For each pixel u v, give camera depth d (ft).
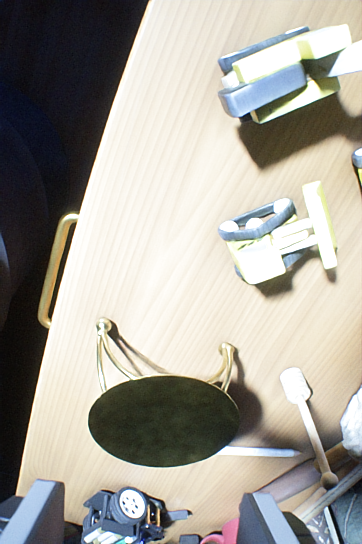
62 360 0.967
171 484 1.317
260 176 0.743
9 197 2.242
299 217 0.792
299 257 0.780
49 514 0.238
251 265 0.696
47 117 3.298
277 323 0.938
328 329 0.959
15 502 0.255
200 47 0.614
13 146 2.481
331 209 0.786
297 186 0.756
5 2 2.778
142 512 1.250
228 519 1.510
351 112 0.681
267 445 1.214
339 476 1.329
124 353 0.963
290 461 1.281
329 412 1.144
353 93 0.662
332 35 0.471
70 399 1.047
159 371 1.002
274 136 0.702
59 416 1.085
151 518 1.416
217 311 0.908
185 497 1.377
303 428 1.178
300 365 1.021
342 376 1.058
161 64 0.627
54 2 2.818
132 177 0.731
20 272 2.542
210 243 0.814
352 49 0.480
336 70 0.515
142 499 1.295
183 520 1.491
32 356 4.815
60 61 3.081
